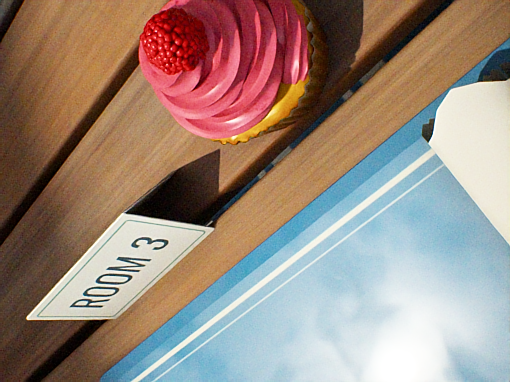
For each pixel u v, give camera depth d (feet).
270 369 0.785
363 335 0.699
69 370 1.068
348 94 3.213
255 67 0.579
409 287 0.657
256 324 0.788
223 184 0.811
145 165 0.891
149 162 0.886
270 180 0.763
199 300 0.843
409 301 0.660
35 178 1.053
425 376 0.661
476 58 0.600
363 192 0.674
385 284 0.674
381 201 0.663
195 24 0.536
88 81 0.937
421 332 0.657
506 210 0.515
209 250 0.838
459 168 0.539
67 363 1.068
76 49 0.943
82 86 0.947
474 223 0.608
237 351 0.814
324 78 0.689
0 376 1.210
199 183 0.835
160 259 0.843
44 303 0.831
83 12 0.922
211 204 0.839
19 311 1.138
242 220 0.798
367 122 0.676
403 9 0.638
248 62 0.583
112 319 0.980
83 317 0.918
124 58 0.888
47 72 0.992
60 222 1.028
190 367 0.870
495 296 0.605
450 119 0.527
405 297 0.662
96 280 0.828
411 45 0.636
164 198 0.878
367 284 0.687
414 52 0.635
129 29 0.871
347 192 0.686
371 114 0.672
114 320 0.977
